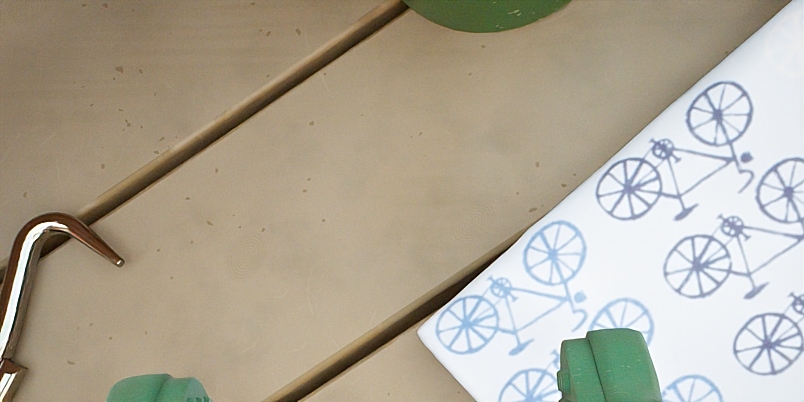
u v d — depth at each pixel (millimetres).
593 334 171
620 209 394
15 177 464
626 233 393
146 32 464
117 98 461
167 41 461
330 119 441
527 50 430
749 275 386
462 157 428
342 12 448
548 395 387
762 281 385
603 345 167
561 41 428
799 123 388
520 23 427
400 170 432
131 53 463
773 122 389
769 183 387
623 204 394
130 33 465
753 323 383
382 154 435
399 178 432
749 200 388
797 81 389
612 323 392
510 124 426
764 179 387
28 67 472
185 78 457
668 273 390
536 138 423
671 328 387
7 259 459
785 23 391
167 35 462
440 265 422
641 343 169
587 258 394
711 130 392
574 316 394
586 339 172
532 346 393
